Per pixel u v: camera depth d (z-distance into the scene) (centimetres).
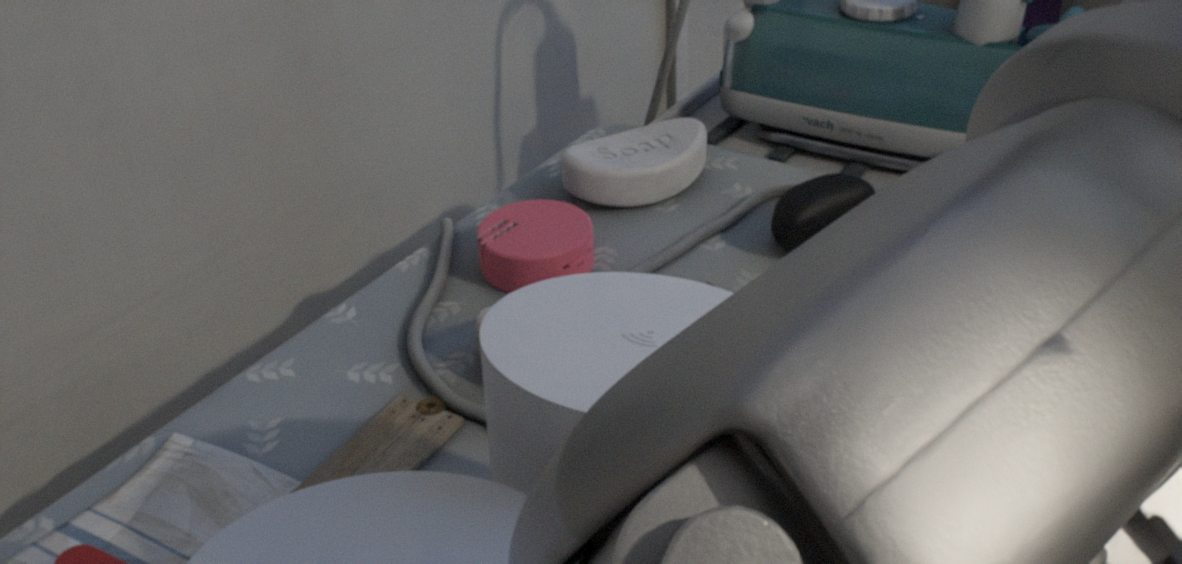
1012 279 10.1
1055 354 9.9
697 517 9.0
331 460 50.8
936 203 10.5
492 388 34.7
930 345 9.6
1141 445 9.9
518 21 90.3
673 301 38.9
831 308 9.7
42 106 59.5
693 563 8.9
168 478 50.9
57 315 63.7
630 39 104.6
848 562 8.9
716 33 117.8
